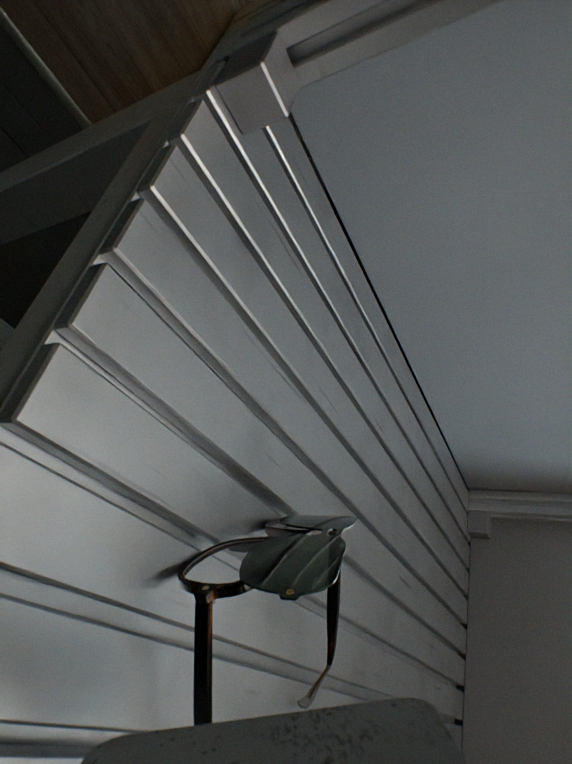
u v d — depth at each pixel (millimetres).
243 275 319
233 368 303
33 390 190
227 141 313
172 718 241
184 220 272
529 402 642
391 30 291
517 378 605
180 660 248
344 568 424
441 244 462
